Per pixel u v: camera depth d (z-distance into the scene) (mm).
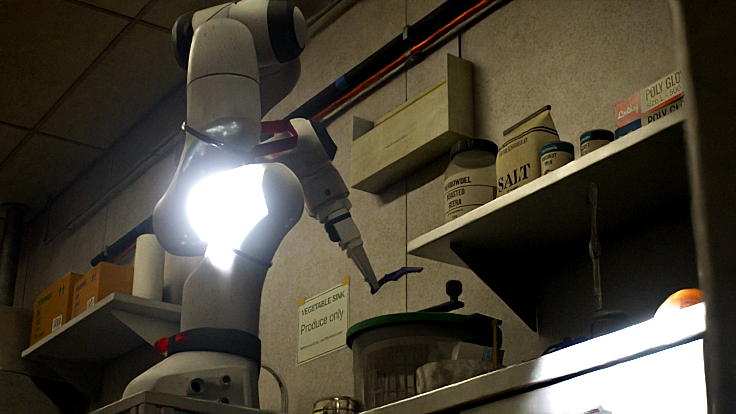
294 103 4170
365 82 3697
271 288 4002
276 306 3943
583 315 2688
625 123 2375
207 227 1670
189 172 1706
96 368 5177
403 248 3374
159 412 1347
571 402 1630
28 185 6183
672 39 2638
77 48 4838
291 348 3794
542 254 2803
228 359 1573
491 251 2788
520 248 2767
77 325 4611
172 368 1532
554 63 2985
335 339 3575
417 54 3522
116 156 5662
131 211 5314
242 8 1839
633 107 2363
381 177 3457
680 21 187
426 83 3473
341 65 3941
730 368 162
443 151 3286
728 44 176
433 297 3202
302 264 3857
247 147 1746
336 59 3980
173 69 5004
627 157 2290
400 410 1957
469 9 3295
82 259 5754
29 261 6545
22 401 5126
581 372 1632
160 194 5057
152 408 1336
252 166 1656
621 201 2496
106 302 4335
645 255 2563
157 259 4498
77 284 4809
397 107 3557
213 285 1613
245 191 1628
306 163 2190
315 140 2184
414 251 2795
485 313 2995
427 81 3471
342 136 3825
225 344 1578
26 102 5293
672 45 2634
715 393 164
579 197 2479
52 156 5838
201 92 1717
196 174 1705
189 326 1606
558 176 2405
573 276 2748
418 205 3364
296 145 2180
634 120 2352
